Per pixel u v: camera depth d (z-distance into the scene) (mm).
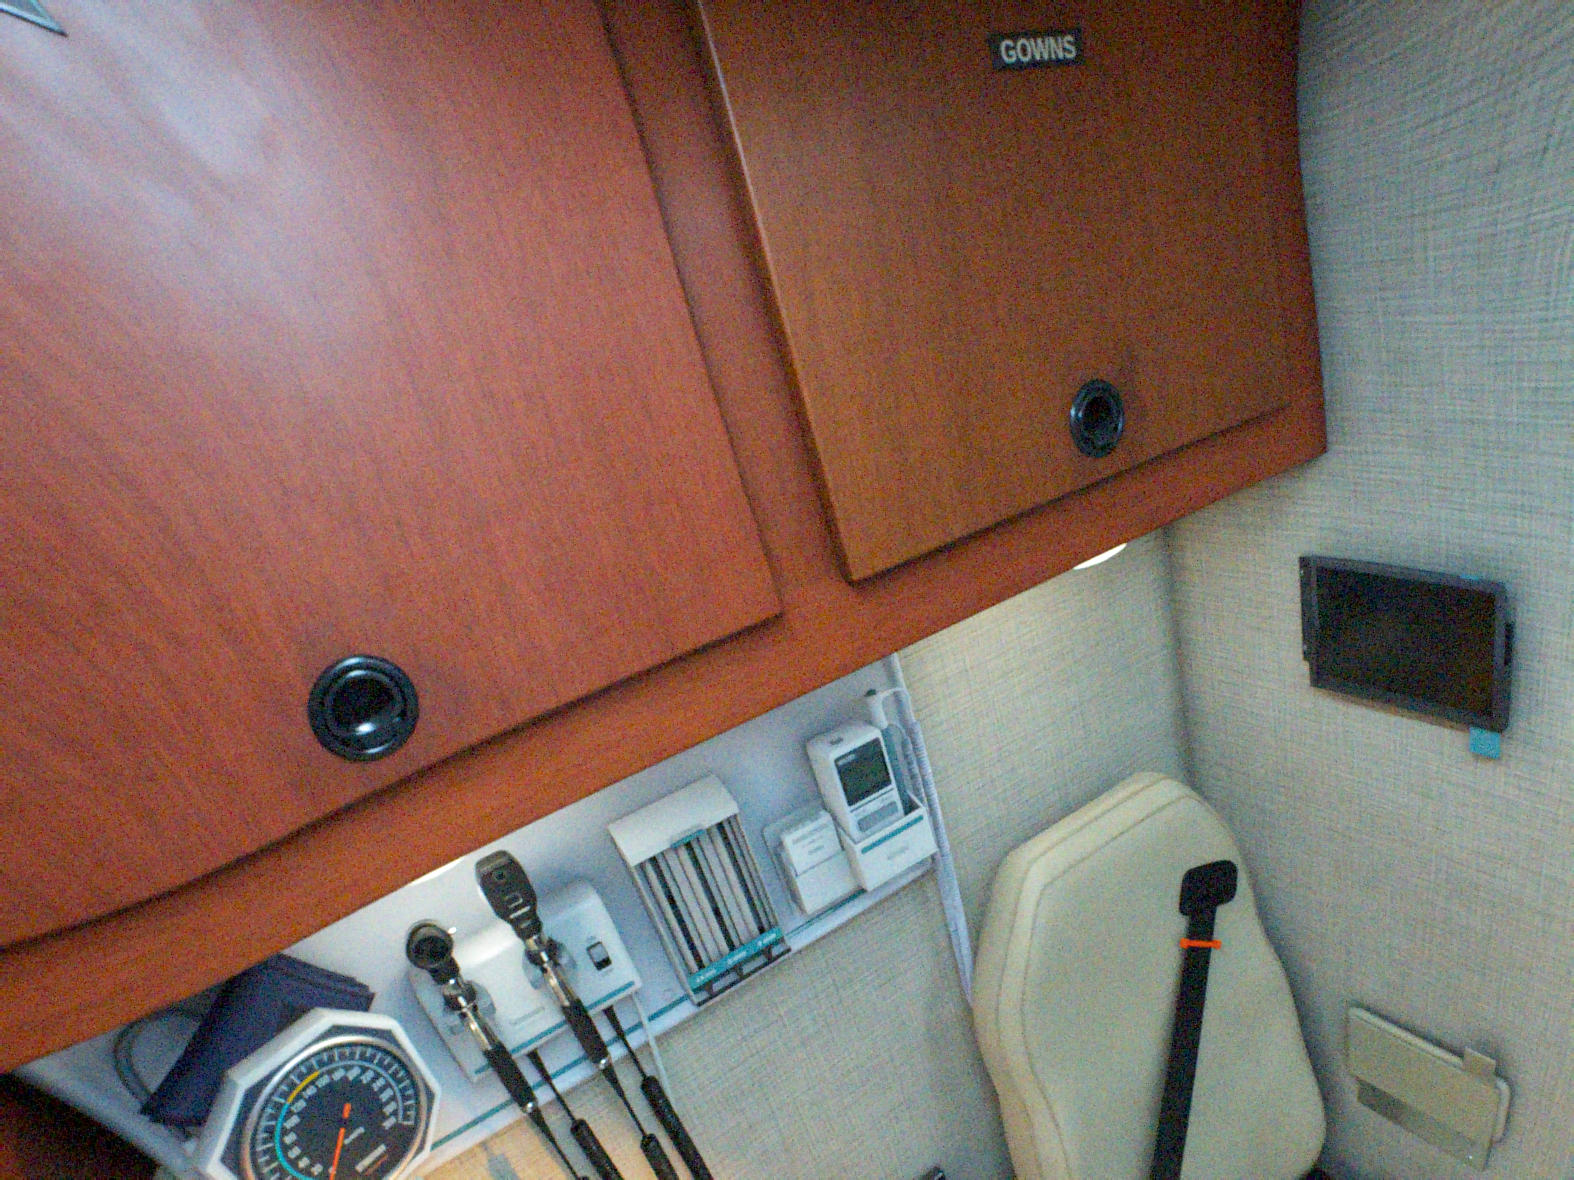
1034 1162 1229
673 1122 1009
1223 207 815
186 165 433
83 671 452
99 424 434
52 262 423
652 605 621
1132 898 1223
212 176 436
